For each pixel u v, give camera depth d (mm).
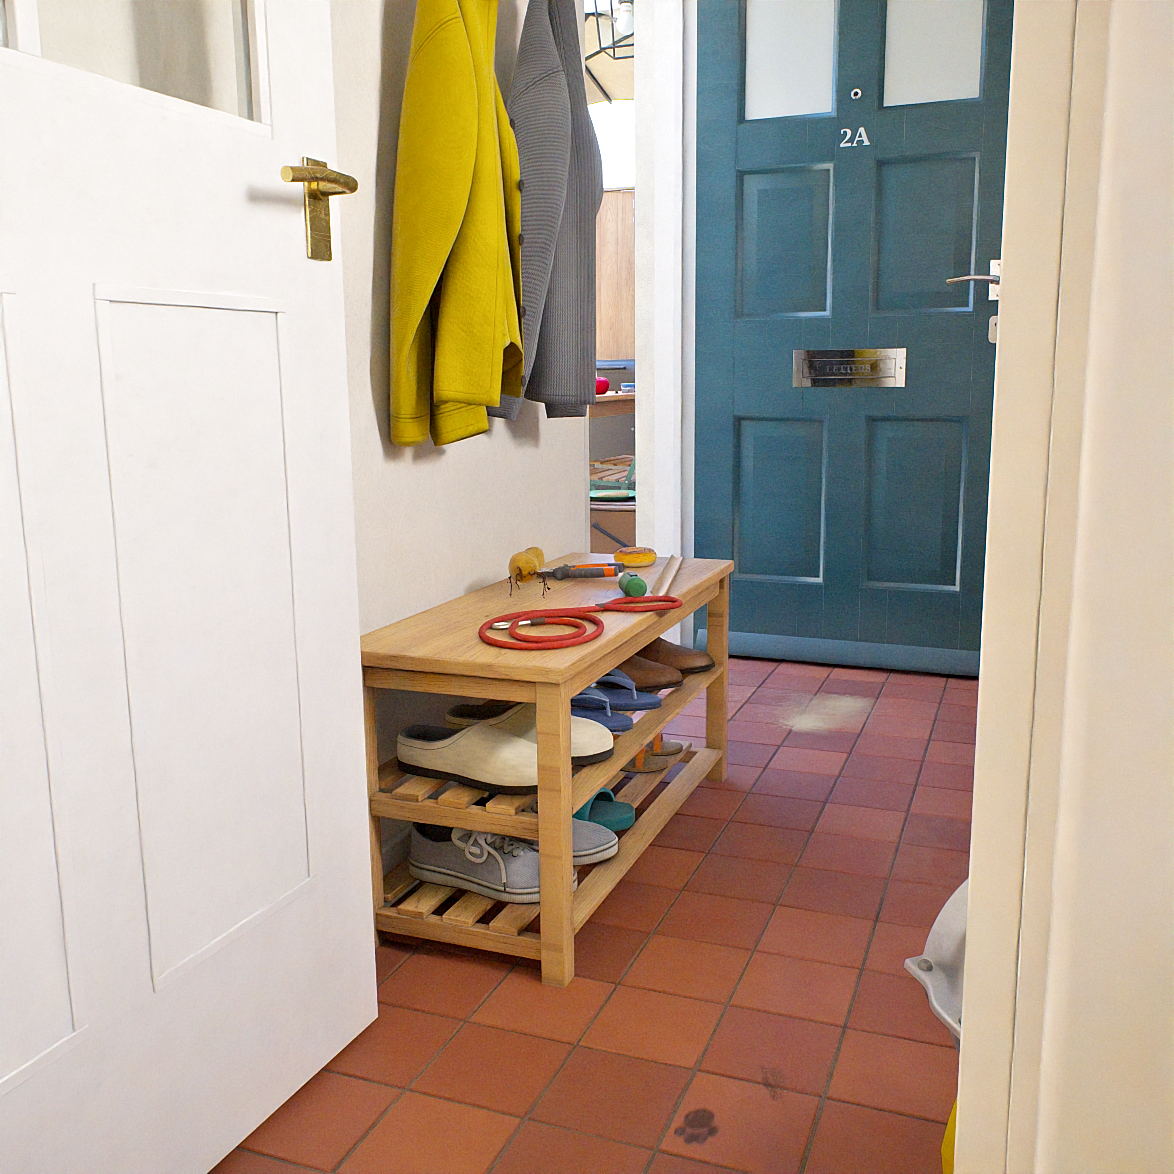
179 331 1076
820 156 3014
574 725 1725
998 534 254
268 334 1193
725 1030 1449
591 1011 1495
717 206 3142
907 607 3124
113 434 1005
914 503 3074
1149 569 202
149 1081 1100
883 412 3062
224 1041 1197
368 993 1446
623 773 2190
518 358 1765
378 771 1689
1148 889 211
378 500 1723
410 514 1814
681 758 2355
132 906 1066
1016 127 239
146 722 1068
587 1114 1287
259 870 1233
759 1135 1249
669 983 1562
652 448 3414
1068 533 219
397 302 1644
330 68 1261
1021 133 239
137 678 1049
